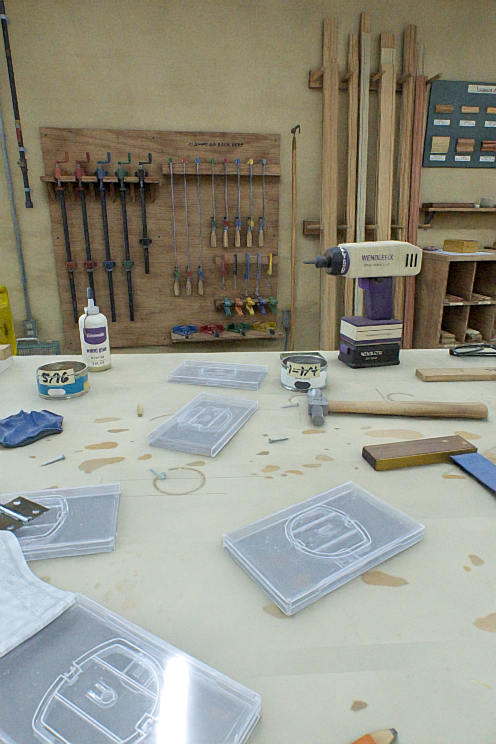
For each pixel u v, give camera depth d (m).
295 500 0.548
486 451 0.659
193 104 2.822
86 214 2.845
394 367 1.004
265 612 0.397
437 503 0.543
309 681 0.339
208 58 2.761
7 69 2.605
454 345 3.122
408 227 3.127
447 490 0.568
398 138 3.099
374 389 0.882
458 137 3.154
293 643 0.369
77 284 3.009
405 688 0.334
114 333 3.150
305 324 3.394
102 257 2.985
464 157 3.203
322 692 0.331
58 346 2.987
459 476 0.597
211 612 0.397
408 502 0.545
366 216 3.225
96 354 0.960
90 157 2.796
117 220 2.932
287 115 2.934
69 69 2.656
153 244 3.015
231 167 2.873
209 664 0.352
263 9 2.733
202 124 2.865
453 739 0.302
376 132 2.988
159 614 0.395
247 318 3.282
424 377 0.918
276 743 0.300
